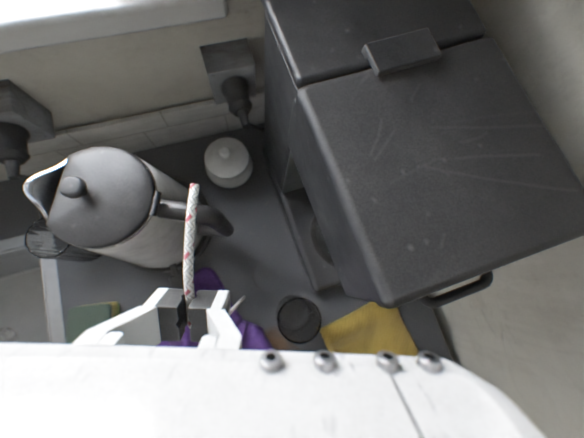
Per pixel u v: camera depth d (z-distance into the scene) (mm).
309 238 480
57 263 483
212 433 57
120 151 302
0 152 342
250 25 363
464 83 226
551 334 323
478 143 214
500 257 195
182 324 120
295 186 468
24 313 602
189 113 472
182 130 513
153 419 59
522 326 357
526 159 214
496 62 232
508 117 221
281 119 316
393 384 69
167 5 283
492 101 223
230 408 62
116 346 80
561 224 204
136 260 371
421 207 200
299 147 261
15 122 354
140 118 450
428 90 222
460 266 192
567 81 246
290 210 489
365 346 478
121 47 343
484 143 215
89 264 486
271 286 497
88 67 357
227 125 539
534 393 369
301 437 57
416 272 189
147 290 483
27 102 365
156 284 486
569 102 248
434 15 239
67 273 481
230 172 465
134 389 66
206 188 529
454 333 497
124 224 286
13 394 64
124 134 477
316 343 481
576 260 277
